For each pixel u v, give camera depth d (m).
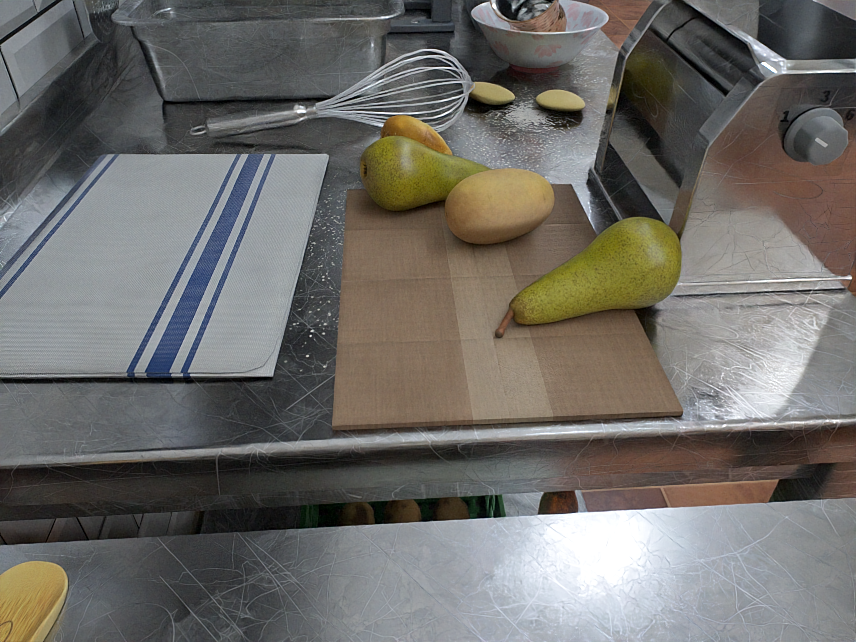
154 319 0.479
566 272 0.461
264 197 0.620
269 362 0.446
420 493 0.461
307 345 0.465
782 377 0.440
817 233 0.481
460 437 0.401
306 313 0.493
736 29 0.551
